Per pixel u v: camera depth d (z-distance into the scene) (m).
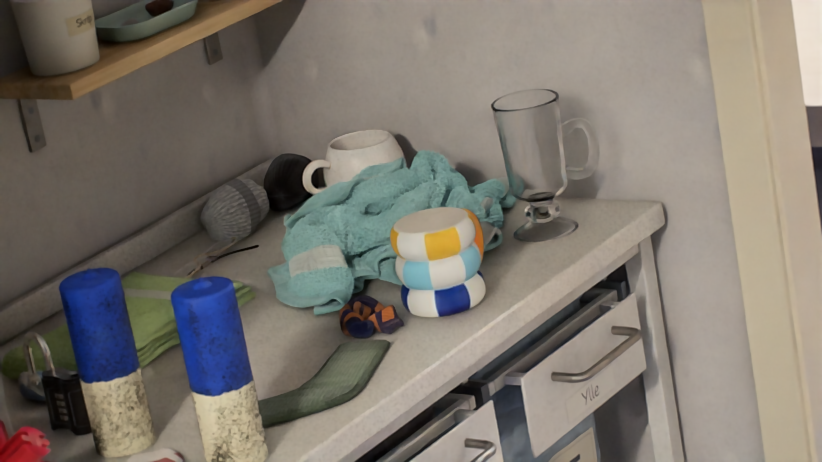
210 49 2.960
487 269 2.625
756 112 2.621
